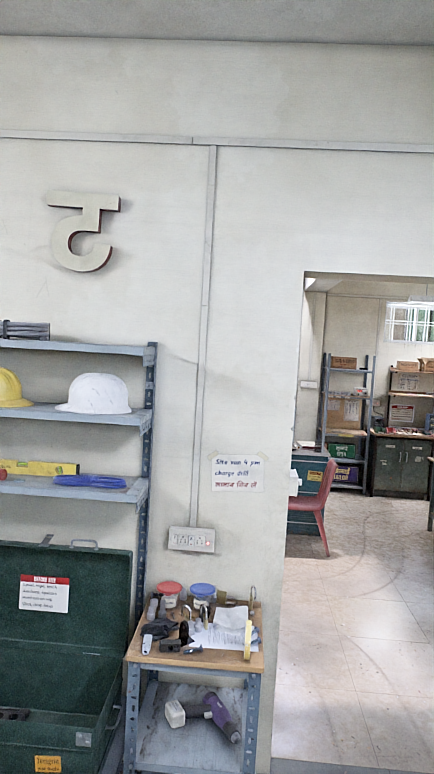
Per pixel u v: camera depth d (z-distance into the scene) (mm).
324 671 3281
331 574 4708
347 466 7578
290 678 3192
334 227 2143
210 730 2035
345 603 4181
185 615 2044
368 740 2718
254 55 2112
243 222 2163
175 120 2149
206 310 2189
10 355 2263
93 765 1784
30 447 2287
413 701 3044
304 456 5604
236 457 2236
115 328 2227
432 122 2091
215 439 2237
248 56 2114
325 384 7846
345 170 2124
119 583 2220
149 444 2240
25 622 2244
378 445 7262
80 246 2210
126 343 2229
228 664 1806
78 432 2270
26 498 2306
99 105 2163
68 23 2058
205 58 2125
